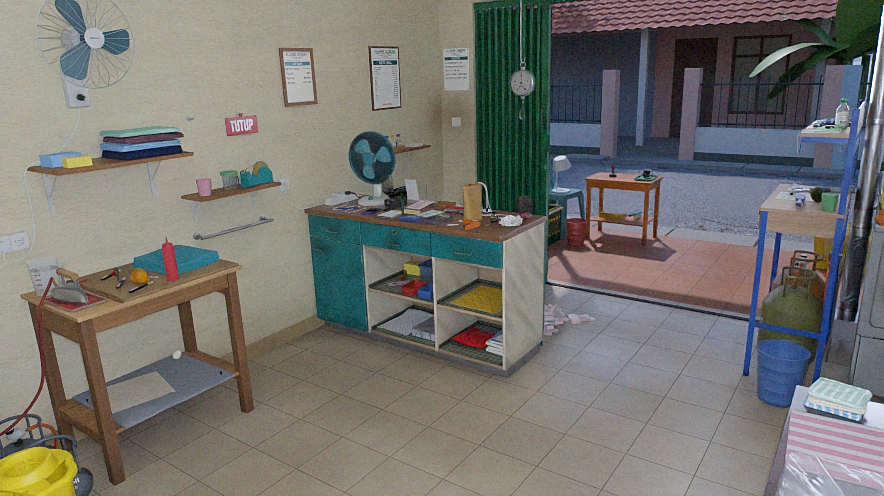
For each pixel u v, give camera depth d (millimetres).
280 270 3992
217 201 3537
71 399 2971
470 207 3538
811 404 1814
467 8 4820
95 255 3012
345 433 3054
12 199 2683
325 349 3991
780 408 3139
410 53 4761
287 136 3890
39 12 2473
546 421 3100
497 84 4867
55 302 2617
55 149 2798
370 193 4604
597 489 2589
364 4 4284
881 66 3293
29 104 2686
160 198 3250
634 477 2656
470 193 3524
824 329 3186
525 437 2972
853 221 3558
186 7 3221
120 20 2696
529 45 4703
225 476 2751
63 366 2956
